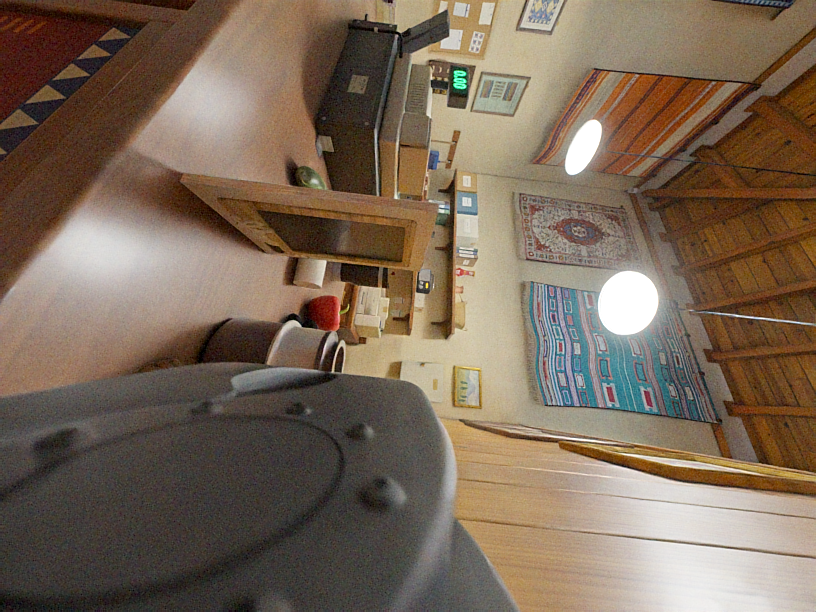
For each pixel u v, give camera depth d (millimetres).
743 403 2336
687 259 2933
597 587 120
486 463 391
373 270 708
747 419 2283
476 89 2494
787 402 2129
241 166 290
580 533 176
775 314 2283
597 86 2337
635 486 344
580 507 231
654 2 1887
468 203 2830
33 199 148
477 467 352
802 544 204
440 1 1975
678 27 1990
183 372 55
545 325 2496
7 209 144
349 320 1896
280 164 373
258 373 66
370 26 632
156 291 206
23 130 228
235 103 270
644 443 2168
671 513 244
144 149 185
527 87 2436
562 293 2644
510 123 2751
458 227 2692
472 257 2594
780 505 330
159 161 197
